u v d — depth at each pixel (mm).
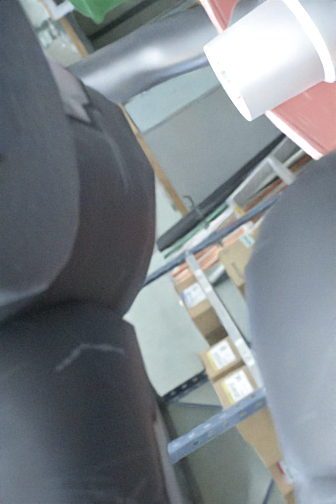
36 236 51
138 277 72
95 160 64
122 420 60
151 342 3930
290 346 51
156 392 3473
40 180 54
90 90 72
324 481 51
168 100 4449
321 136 287
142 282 74
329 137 283
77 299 65
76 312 63
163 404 3492
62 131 59
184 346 3777
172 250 4283
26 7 5577
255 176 3656
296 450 52
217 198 4325
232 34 236
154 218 75
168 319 4005
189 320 3912
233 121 4369
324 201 51
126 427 61
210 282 3328
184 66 334
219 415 2449
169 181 4412
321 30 228
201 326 2979
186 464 3155
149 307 4170
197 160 4411
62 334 60
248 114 246
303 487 53
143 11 5741
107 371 61
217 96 4300
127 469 59
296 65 233
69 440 57
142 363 69
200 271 3102
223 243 4027
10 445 56
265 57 231
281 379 52
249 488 2949
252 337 55
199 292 3055
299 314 50
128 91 346
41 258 51
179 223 4377
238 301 3833
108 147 68
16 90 54
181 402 3461
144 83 343
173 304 4082
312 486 52
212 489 3033
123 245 68
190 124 4328
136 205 69
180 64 333
